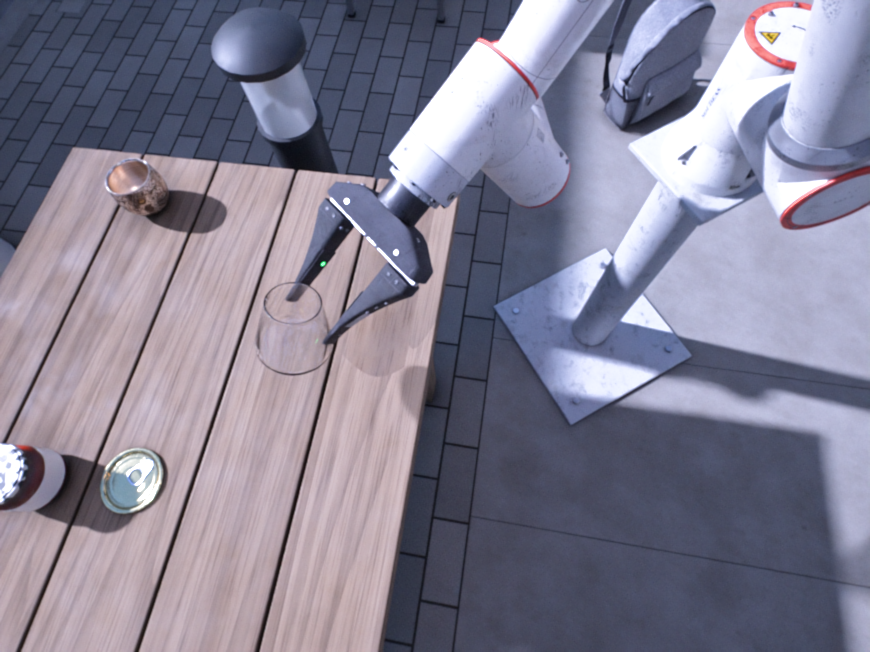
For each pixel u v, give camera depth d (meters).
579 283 1.524
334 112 1.870
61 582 0.587
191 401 0.665
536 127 0.491
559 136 1.765
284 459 0.629
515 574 1.237
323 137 0.948
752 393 1.377
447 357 1.468
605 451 1.339
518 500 1.304
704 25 1.523
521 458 1.344
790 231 1.567
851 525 1.238
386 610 0.559
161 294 0.732
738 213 1.602
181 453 0.639
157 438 0.648
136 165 0.759
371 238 0.500
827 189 0.527
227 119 1.886
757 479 1.291
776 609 1.178
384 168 1.753
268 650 0.549
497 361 1.454
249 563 0.584
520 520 1.284
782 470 1.296
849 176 0.509
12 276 0.759
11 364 0.701
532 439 1.362
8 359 0.705
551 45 0.497
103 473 0.630
